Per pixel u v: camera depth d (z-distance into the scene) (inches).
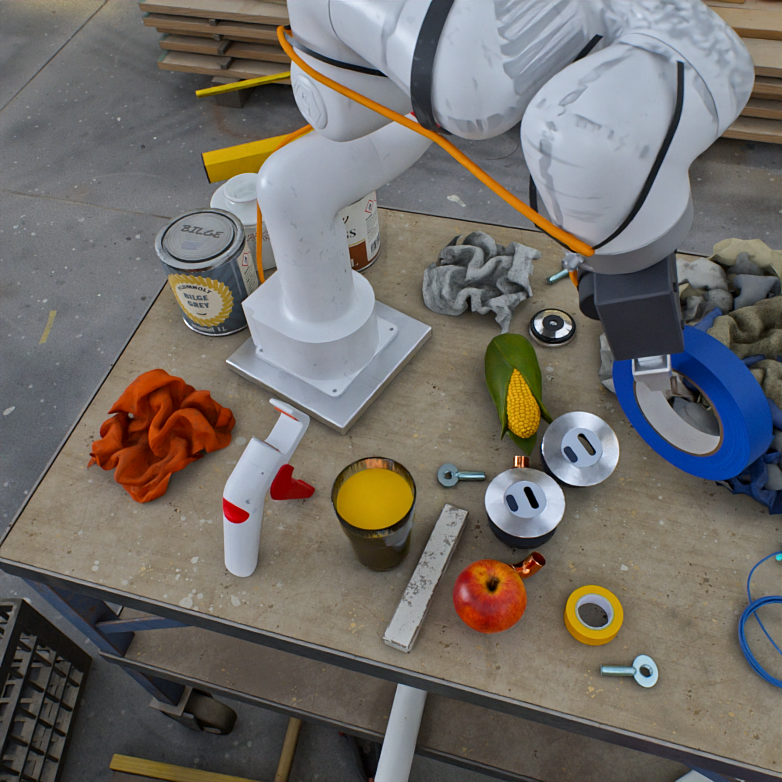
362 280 36.47
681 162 15.79
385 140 29.98
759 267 36.39
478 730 39.84
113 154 97.92
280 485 30.58
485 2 16.49
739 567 31.08
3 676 48.27
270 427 36.27
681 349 19.61
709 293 36.22
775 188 87.65
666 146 15.13
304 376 36.71
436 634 30.14
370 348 36.62
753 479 31.35
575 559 31.64
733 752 27.15
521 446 34.64
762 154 91.22
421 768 54.47
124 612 44.58
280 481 30.42
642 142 14.84
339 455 35.17
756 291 34.24
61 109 104.37
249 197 40.71
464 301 38.83
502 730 39.78
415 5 17.15
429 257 42.30
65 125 102.16
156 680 47.65
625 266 17.42
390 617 30.64
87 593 33.11
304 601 31.21
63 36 115.51
